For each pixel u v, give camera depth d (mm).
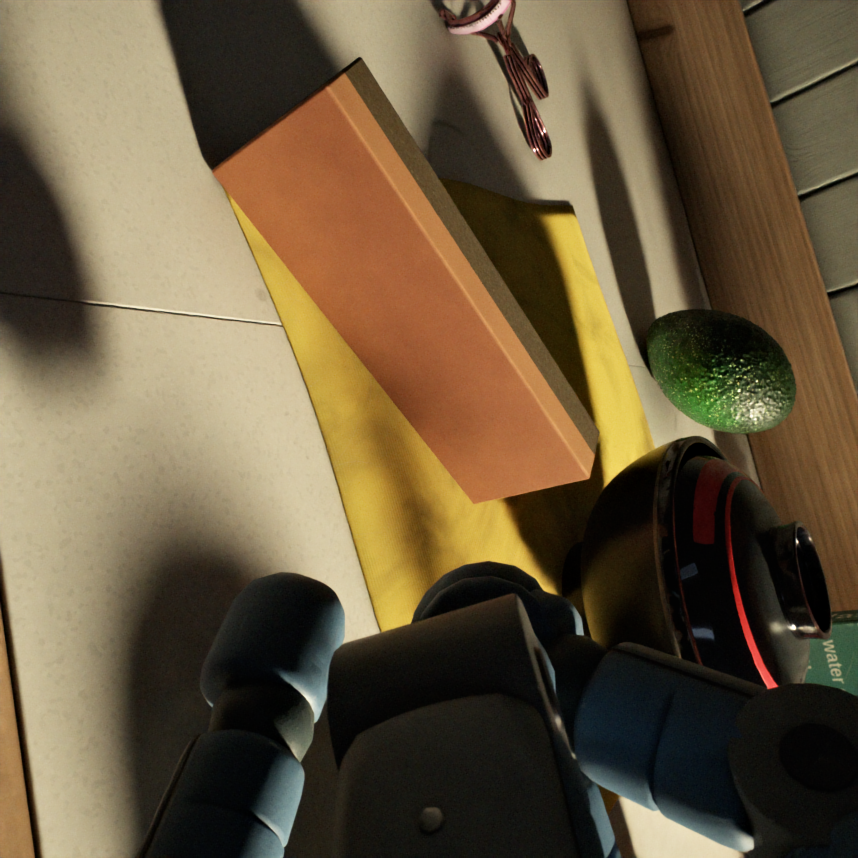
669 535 258
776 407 438
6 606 146
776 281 627
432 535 257
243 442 203
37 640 149
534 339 244
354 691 72
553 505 333
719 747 94
